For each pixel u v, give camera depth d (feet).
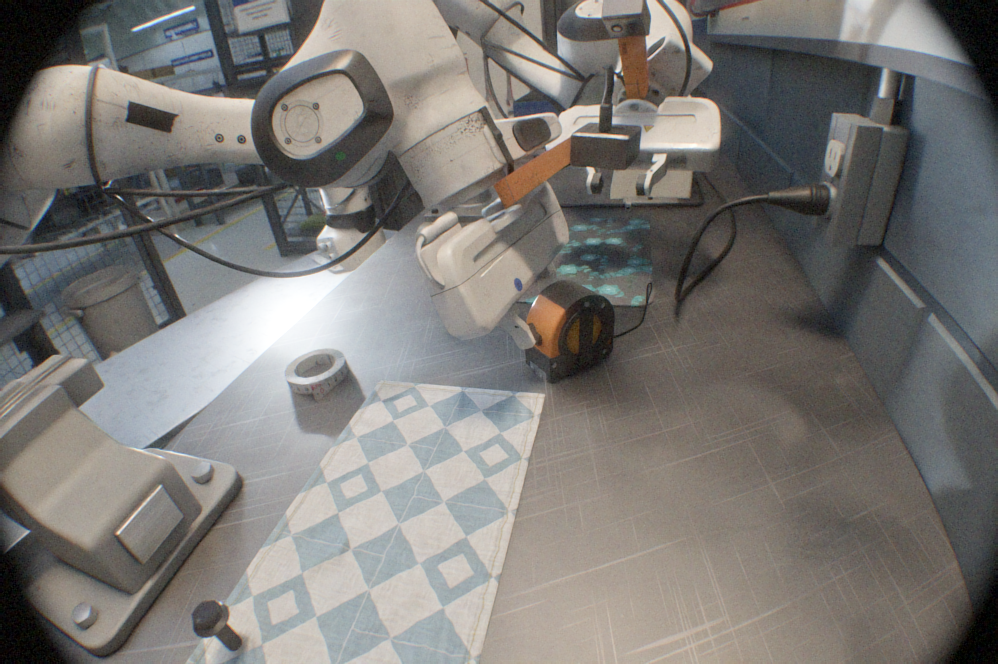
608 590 0.921
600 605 0.897
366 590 0.960
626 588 0.920
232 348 2.950
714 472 1.139
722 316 1.723
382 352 1.728
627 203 2.799
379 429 1.374
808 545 0.944
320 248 3.832
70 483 0.928
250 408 1.517
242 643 0.870
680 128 1.654
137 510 0.921
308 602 0.943
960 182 0.929
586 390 1.444
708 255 2.170
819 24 1.555
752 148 2.928
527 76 2.360
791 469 1.117
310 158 1.100
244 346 2.957
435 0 2.250
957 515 0.888
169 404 2.502
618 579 0.938
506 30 2.286
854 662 0.734
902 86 1.156
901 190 1.203
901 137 1.143
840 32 1.380
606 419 1.330
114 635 0.839
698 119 1.645
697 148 1.594
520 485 1.160
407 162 1.218
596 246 2.344
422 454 1.277
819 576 0.884
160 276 7.839
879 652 0.737
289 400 1.536
